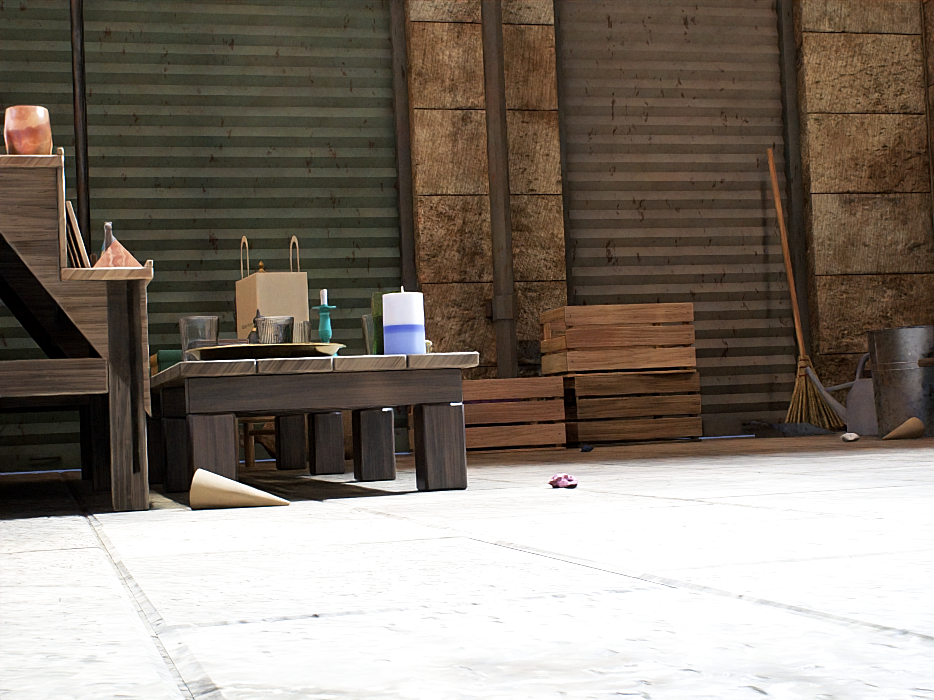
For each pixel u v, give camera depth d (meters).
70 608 1.182
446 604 1.108
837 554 1.333
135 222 5.778
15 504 3.038
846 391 6.398
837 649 0.828
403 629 0.982
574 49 6.284
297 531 1.911
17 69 5.690
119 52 5.791
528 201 6.070
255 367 2.667
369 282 6.010
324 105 6.006
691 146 6.405
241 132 5.905
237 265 5.877
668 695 0.717
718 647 0.852
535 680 0.773
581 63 6.298
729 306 6.415
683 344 5.720
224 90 5.898
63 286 2.553
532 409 5.394
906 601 1.009
